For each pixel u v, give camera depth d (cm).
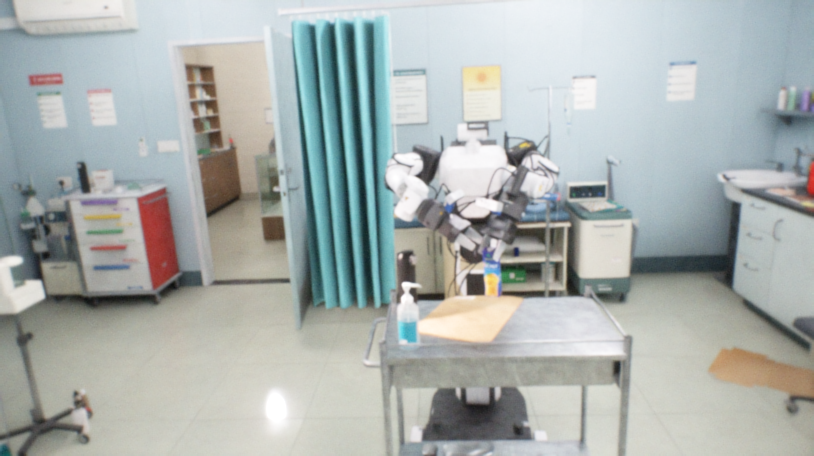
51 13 426.5
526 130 449.8
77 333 409.2
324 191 338.1
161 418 294.7
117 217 430.1
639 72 434.1
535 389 304.3
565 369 170.9
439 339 178.6
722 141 444.0
